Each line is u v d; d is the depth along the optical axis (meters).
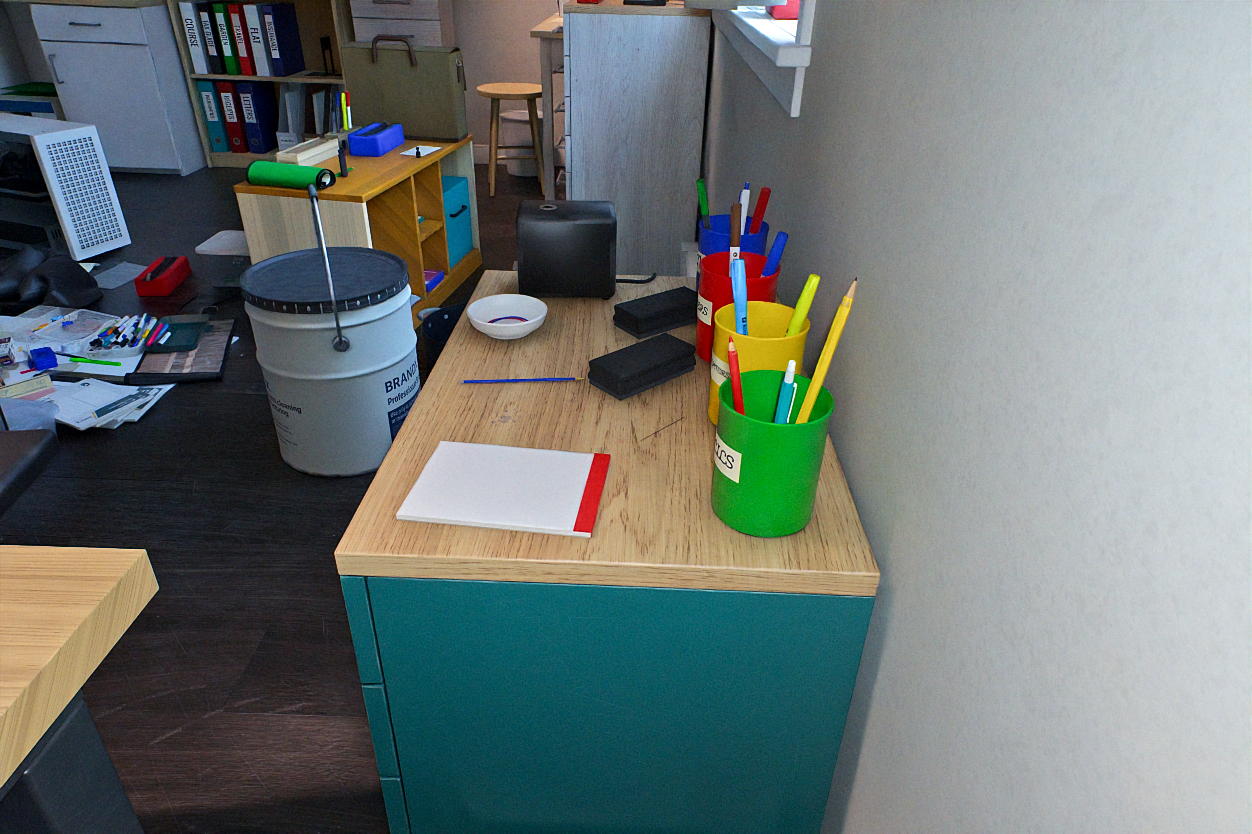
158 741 1.140
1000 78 0.428
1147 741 0.290
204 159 3.990
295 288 1.581
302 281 1.614
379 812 1.052
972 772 0.432
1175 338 0.282
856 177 0.709
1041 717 0.362
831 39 0.830
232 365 2.145
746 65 1.549
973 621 0.436
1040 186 0.380
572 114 2.485
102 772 0.388
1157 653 0.286
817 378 0.572
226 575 1.436
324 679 1.239
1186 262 0.278
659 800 0.690
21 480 0.555
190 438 1.827
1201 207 0.272
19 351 2.160
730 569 0.558
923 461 0.518
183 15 3.660
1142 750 0.293
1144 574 0.294
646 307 0.892
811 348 0.866
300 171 1.999
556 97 4.046
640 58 2.398
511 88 3.542
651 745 0.655
